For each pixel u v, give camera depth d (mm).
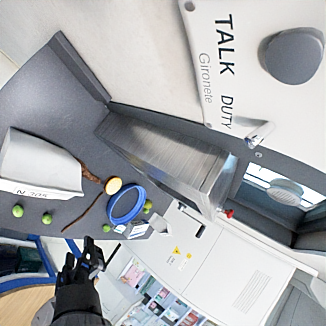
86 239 271
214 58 69
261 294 651
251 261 780
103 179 423
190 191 225
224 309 687
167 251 993
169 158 223
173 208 1126
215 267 841
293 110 63
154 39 112
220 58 66
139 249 1065
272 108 72
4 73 540
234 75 71
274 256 736
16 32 225
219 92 87
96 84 242
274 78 57
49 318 383
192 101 160
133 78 184
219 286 775
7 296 289
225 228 932
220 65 70
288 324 1152
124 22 107
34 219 284
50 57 194
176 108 190
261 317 573
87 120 313
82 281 182
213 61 71
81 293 157
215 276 814
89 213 428
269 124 79
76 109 282
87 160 355
